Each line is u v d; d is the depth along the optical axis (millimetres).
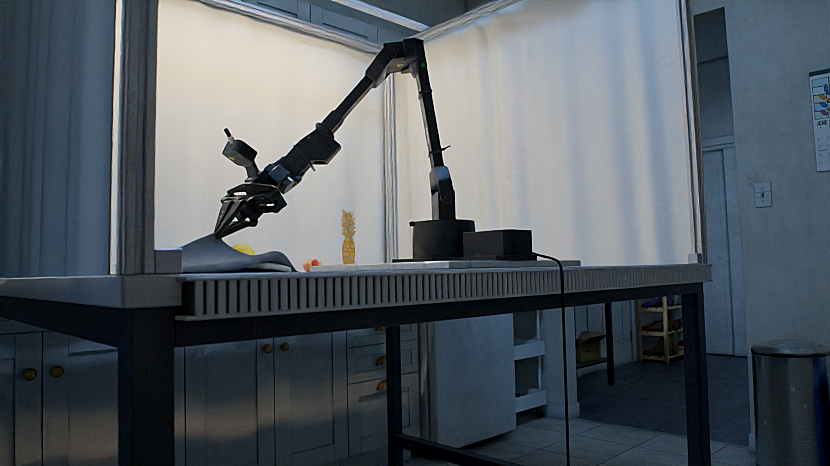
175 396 2015
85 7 645
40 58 813
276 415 2276
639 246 1769
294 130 2280
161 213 1903
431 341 2782
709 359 5487
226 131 1049
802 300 2616
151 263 603
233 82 2099
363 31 3046
